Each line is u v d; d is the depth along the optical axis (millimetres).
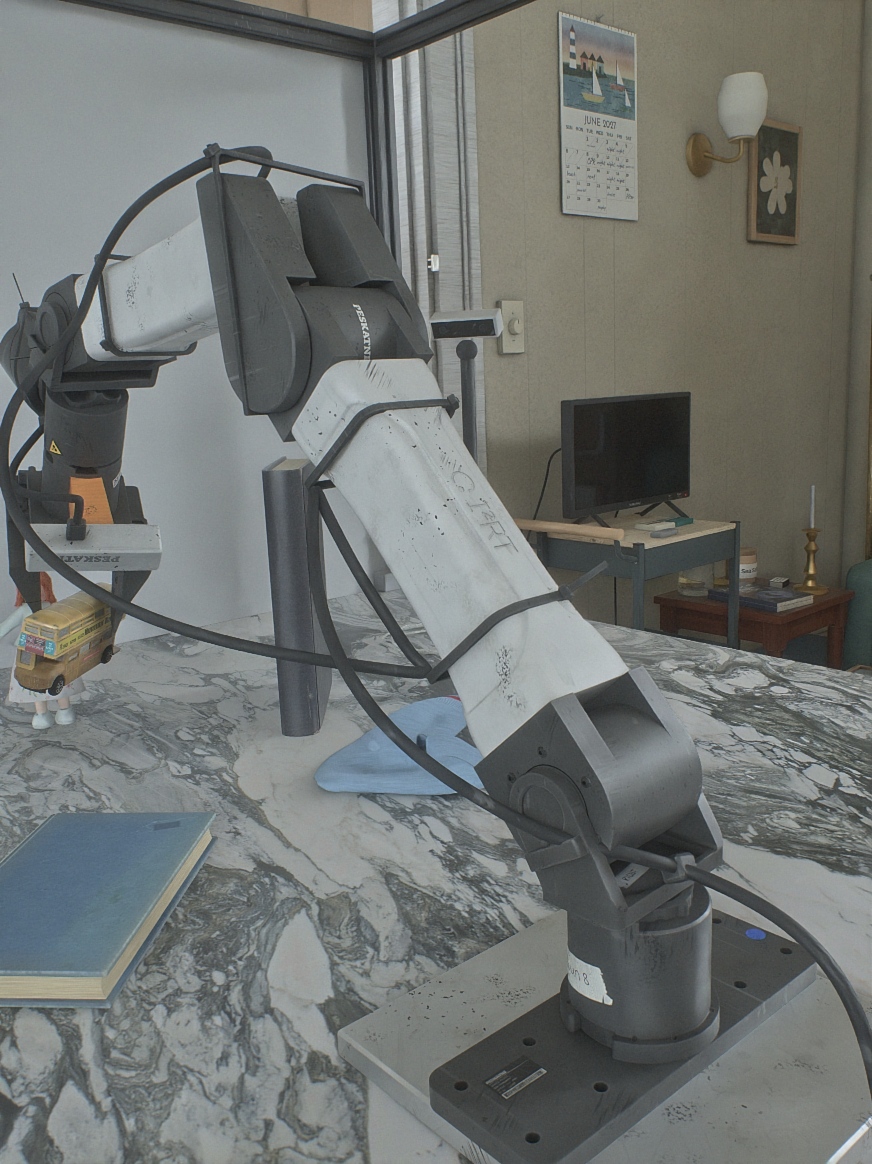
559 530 2175
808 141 3035
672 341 2720
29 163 1110
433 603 475
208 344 1277
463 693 465
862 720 880
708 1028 432
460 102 2101
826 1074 427
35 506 785
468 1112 400
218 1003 518
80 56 1131
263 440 1346
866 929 560
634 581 2144
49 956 529
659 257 2638
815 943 384
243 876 650
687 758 444
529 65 2251
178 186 1224
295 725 896
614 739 428
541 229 2340
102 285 636
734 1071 432
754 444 3049
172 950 568
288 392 495
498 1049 437
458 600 462
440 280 2135
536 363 2385
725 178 2784
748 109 2523
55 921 563
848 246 3268
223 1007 514
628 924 408
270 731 916
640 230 2574
